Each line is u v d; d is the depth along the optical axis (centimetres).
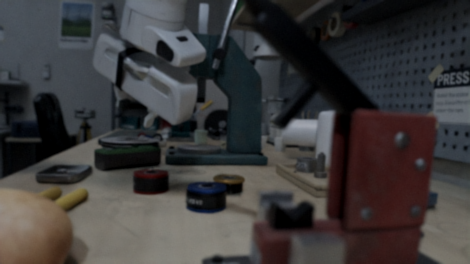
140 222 32.8
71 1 319.3
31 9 311.2
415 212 19.9
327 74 18.4
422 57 65.9
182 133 115.5
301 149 102.6
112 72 52.4
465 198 49.0
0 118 317.2
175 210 37.1
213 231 31.3
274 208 18.8
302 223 19.3
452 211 41.7
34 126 268.1
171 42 43.4
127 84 51.8
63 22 320.3
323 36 103.5
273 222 19.0
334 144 20.8
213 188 37.4
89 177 51.5
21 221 18.2
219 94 186.8
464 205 44.8
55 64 324.1
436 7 64.7
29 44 315.0
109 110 343.6
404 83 71.5
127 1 42.9
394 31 74.6
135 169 60.0
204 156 67.4
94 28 328.9
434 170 65.9
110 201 39.3
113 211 35.7
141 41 44.1
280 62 162.4
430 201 41.2
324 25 101.9
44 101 180.8
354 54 91.6
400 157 19.3
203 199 36.2
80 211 34.9
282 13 17.3
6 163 324.1
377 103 81.0
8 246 17.1
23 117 322.8
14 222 18.0
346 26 88.3
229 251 27.1
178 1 42.9
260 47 116.3
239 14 135.0
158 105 50.2
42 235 18.7
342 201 21.4
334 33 93.9
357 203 19.0
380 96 79.9
